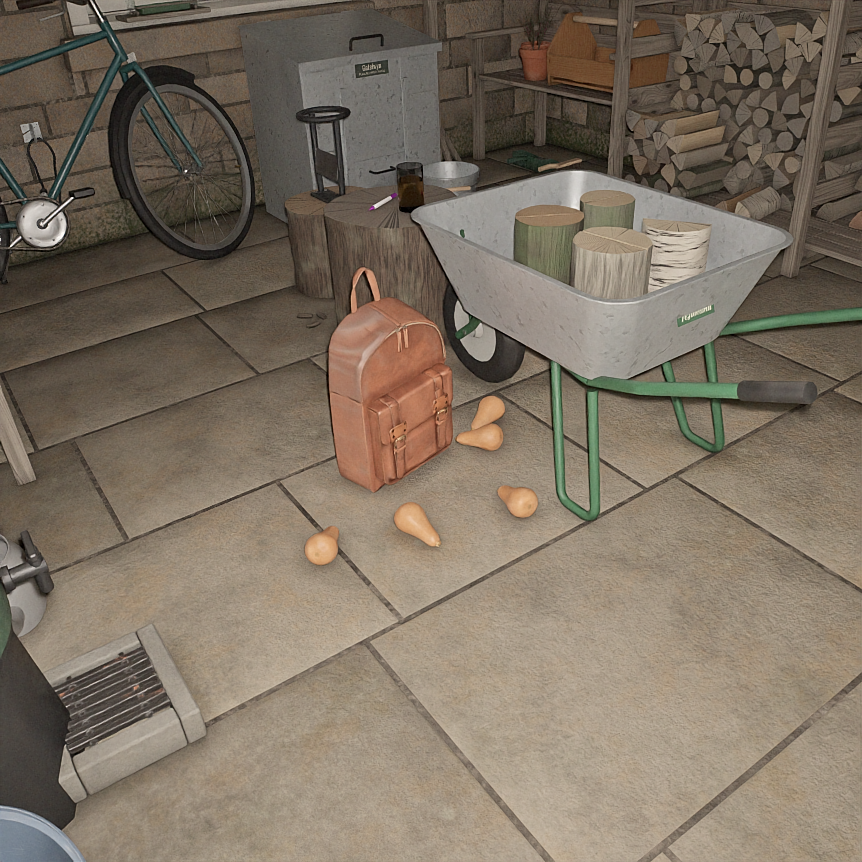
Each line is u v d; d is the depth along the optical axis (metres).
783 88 3.027
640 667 1.420
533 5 4.116
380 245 2.250
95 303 2.879
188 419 2.185
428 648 1.479
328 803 1.227
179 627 1.546
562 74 3.573
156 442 2.096
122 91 2.802
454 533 1.745
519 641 1.483
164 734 1.278
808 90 2.799
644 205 1.914
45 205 2.776
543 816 1.194
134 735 1.260
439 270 2.332
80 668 1.380
